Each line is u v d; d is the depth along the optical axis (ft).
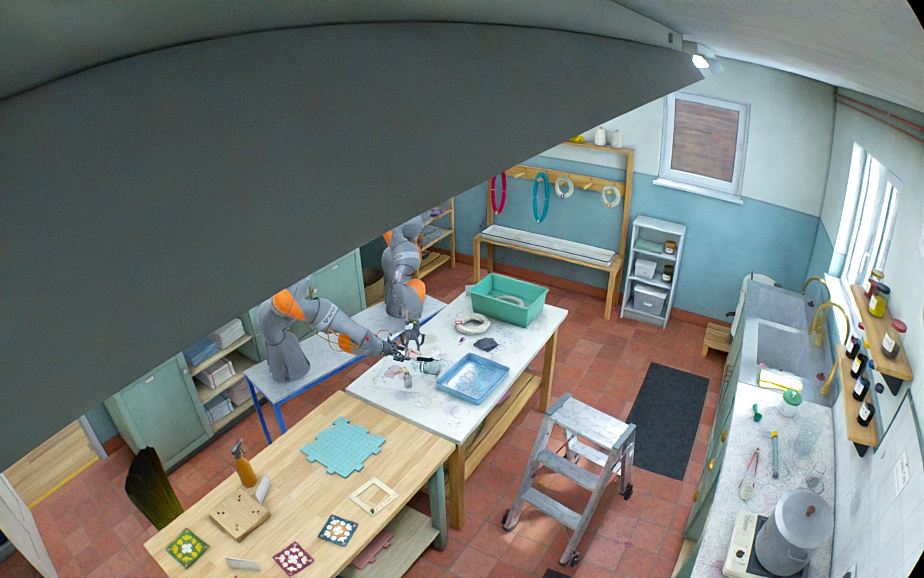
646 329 14.176
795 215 10.984
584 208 14.884
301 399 12.010
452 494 8.101
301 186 0.369
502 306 9.723
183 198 0.299
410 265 8.386
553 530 8.403
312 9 0.509
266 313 7.953
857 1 0.453
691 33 2.828
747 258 12.389
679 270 13.862
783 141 10.401
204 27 0.401
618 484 9.231
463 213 17.544
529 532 8.414
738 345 9.718
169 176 0.296
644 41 1.979
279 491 6.141
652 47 1.833
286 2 0.474
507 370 8.332
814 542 3.513
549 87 0.769
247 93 0.366
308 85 0.414
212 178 0.319
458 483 7.853
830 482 5.016
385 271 9.982
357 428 7.235
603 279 15.522
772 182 11.072
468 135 0.546
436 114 0.522
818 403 6.505
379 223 0.408
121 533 7.759
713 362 12.490
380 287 15.445
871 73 1.627
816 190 10.303
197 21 0.391
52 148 0.237
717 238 12.743
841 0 0.498
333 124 0.416
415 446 6.945
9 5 0.211
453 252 17.780
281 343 8.252
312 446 6.886
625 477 8.317
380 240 15.801
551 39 0.901
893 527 2.708
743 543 4.437
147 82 0.304
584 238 15.317
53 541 7.022
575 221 15.249
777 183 10.988
